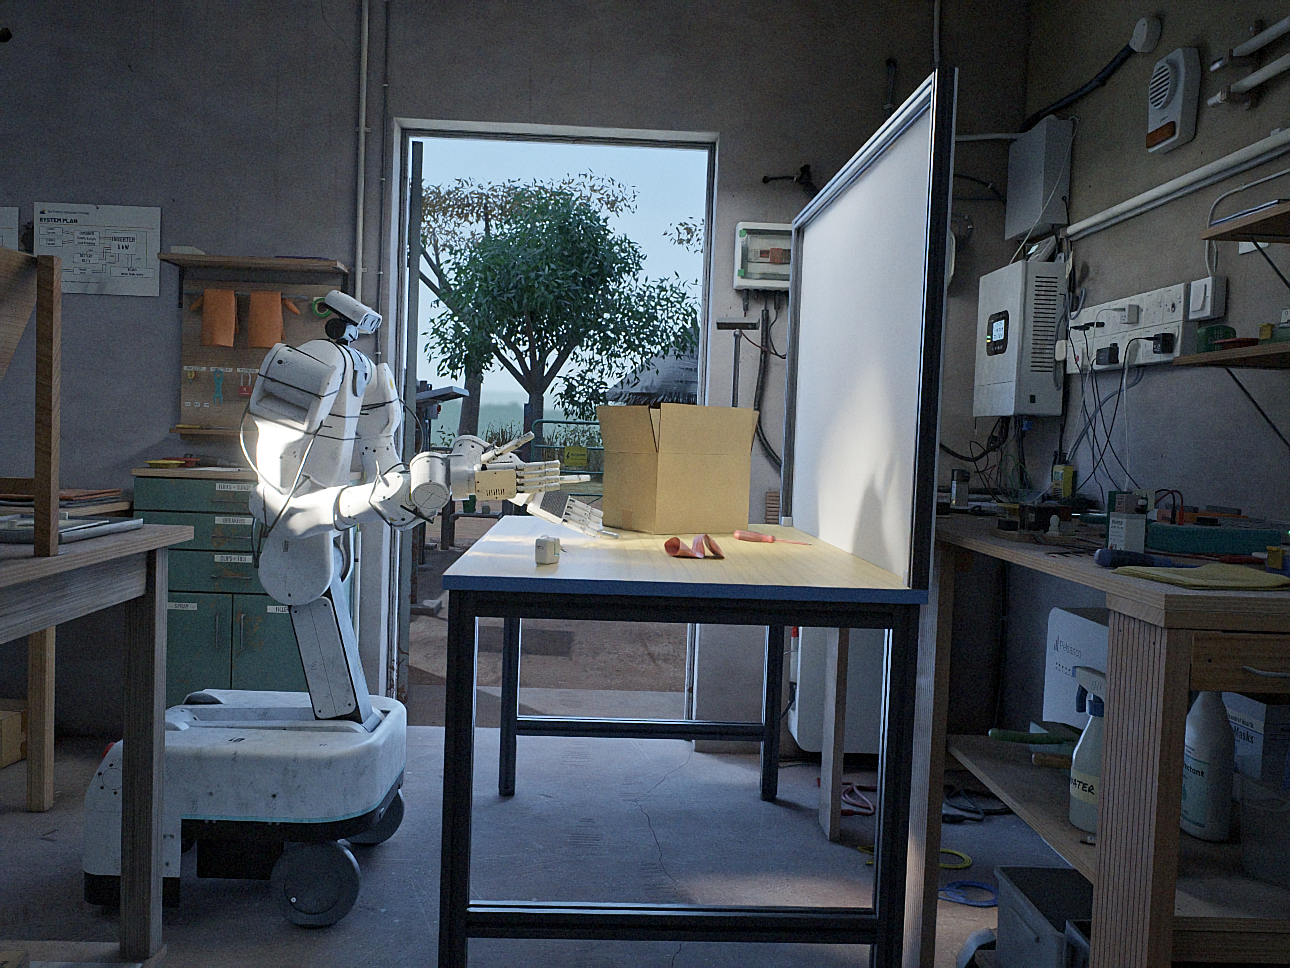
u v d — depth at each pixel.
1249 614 1.203
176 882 2.230
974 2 3.541
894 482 2.096
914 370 1.992
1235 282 2.328
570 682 4.582
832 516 2.619
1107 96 2.970
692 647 3.744
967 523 2.204
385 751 2.399
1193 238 2.503
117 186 3.483
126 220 3.484
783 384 3.581
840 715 2.853
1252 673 1.189
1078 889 1.986
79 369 3.506
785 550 2.443
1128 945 1.264
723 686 3.625
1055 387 3.130
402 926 2.284
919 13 3.537
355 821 2.276
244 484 3.225
